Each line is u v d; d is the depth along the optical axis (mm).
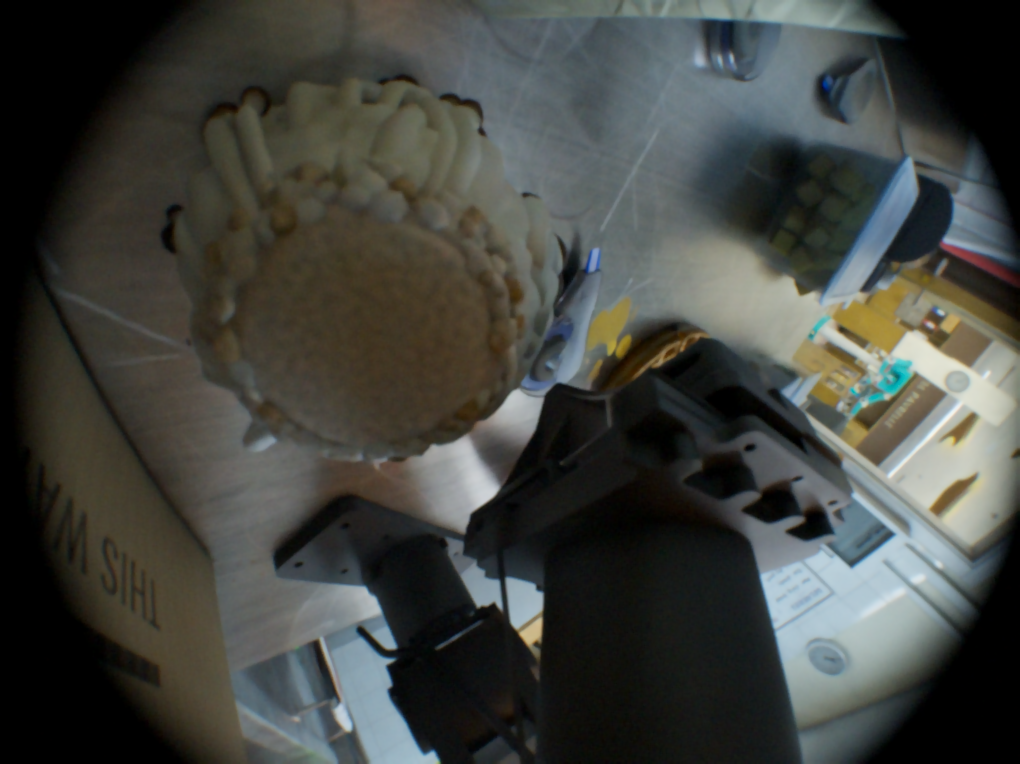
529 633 1854
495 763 164
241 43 76
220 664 131
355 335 55
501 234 58
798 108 228
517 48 116
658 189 201
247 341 51
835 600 1928
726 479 72
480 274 57
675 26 140
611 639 66
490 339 63
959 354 6755
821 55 206
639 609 67
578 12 79
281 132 55
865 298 7738
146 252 91
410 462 223
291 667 816
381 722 2227
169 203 88
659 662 60
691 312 320
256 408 56
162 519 126
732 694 55
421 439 74
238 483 158
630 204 196
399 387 62
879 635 1727
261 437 65
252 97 58
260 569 202
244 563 191
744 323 424
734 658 59
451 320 59
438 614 226
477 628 218
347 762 1574
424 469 236
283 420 59
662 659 60
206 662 118
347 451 66
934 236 371
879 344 4911
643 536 77
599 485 74
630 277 237
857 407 4364
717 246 277
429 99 61
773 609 2246
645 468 64
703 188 223
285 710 539
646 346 297
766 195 275
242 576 196
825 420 2974
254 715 338
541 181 157
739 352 482
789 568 2143
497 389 70
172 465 133
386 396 62
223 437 141
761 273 365
